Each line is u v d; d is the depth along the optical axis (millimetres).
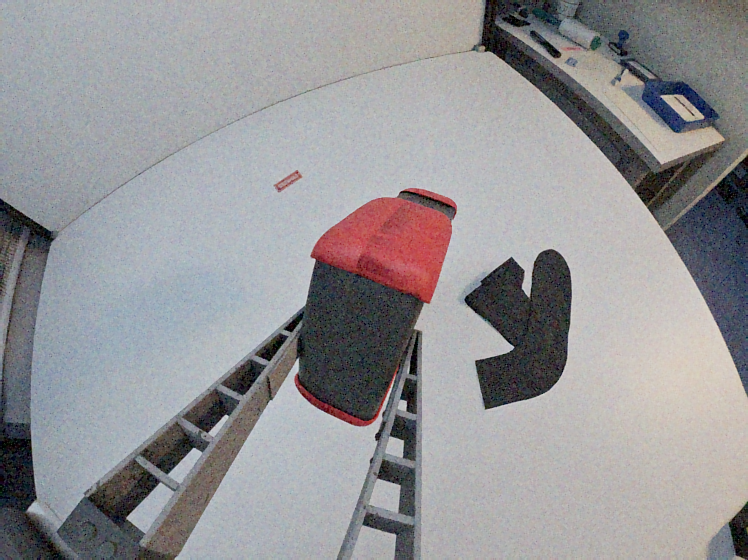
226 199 502
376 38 535
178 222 501
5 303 557
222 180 525
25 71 267
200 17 373
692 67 382
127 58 369
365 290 90
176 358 393
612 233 377
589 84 467
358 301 92
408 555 54
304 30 474
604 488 248
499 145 469
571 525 239
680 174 553
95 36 303
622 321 326
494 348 344
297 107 584
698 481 212
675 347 294
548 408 304
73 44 290
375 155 490
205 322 410
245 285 425
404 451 89
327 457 319
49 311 481
